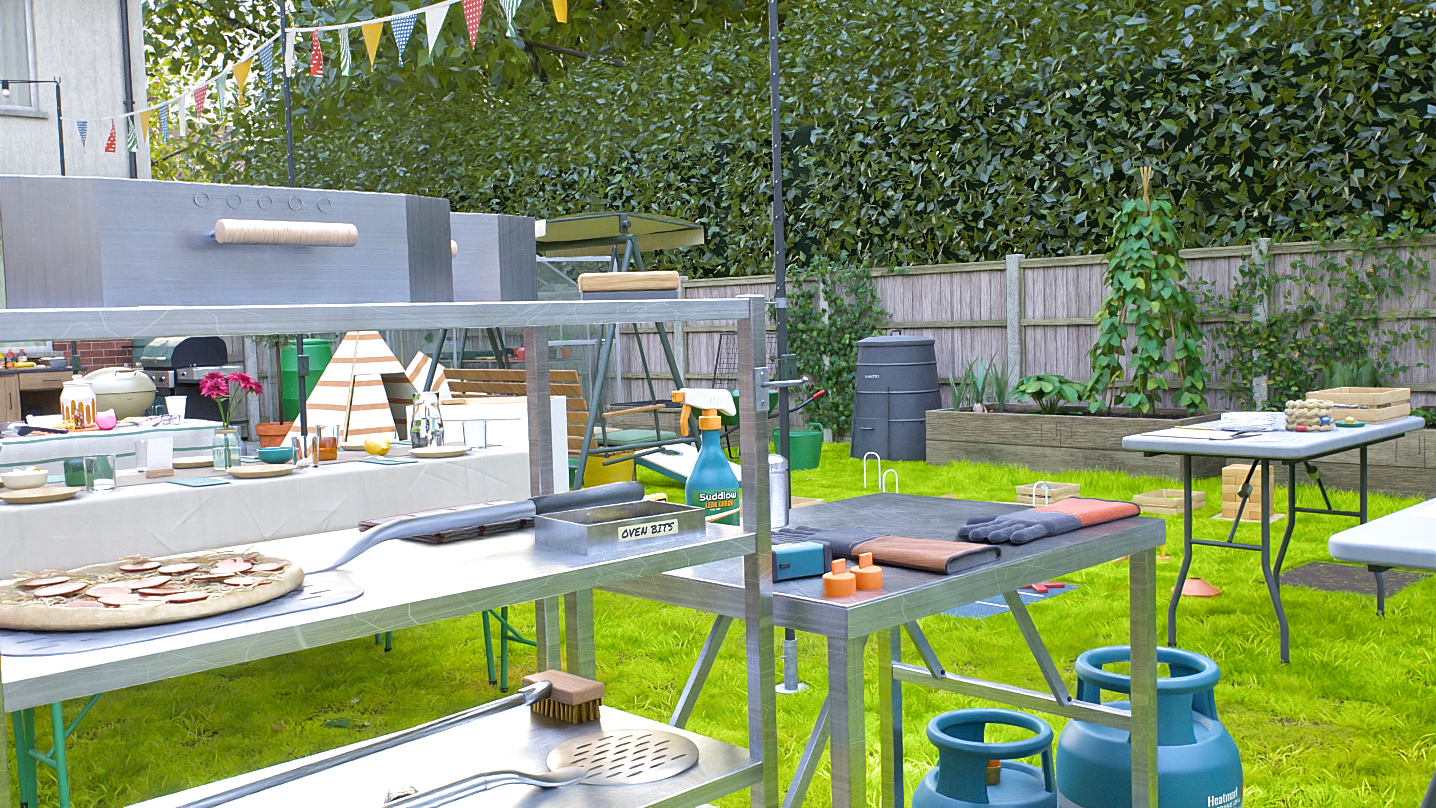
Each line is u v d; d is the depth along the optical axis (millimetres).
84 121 8186
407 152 18679
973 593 1634
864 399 10311
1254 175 9831
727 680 4157
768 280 12184
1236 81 9432
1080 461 8796
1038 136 10687
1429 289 8163
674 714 1826
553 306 1284
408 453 4264
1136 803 2015
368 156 19282
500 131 16716
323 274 1239
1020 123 10686
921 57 12453
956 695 3964
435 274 1346
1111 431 8617
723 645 4536
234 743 3651
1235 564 5745
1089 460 8747
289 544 1509
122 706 4058
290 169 6240
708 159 13524
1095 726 2226
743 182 13561
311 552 1450
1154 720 2005
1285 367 8755
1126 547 1907
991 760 2434
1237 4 9453
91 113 12772
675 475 8788
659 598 1691
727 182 13336
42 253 1069
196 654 1042
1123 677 2121
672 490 8703
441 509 1671
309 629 1110
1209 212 10099
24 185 1061
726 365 12481
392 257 1293
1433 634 4412
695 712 3835
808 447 9661
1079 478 8413
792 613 1523
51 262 1072
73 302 1081
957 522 2013
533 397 1784
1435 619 4632
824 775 3310
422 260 1327
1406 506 7110
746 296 1480
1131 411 8565
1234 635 4493
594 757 1530
